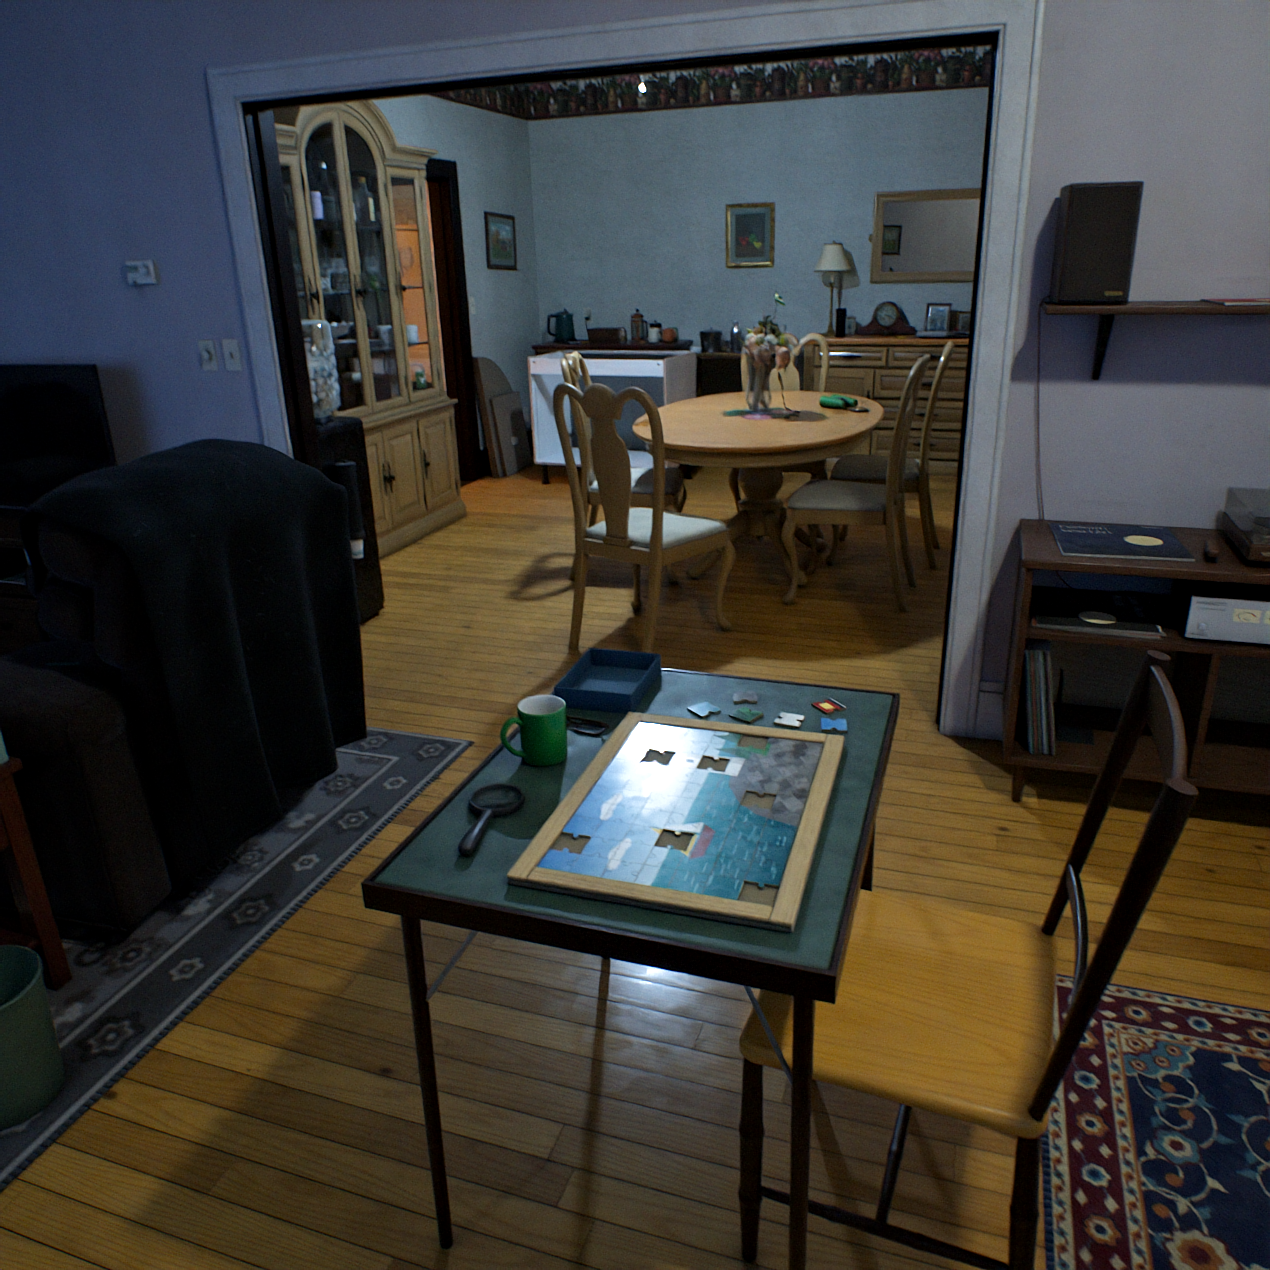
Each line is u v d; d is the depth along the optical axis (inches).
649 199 290.20
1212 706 115.65
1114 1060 75.79
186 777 95.53
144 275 142.78
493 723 135.00
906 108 260.76
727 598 180.80
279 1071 77.55
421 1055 57.42
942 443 269.04
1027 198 104.20
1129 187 94.43
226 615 88.92
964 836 105.90
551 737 63.28
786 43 106.63
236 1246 63.53
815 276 282.84
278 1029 81.86
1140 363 106.85
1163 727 50.90
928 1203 65.15
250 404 146.00
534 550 213.93
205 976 87.76
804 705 71.55
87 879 88.49
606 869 52.30
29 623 153.54
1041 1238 62.50
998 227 106.07
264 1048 79.89
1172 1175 66.13
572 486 153.50
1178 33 95.73
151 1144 71.21
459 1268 61.83
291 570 97.81
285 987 86.65
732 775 61.31
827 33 104.87
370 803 115.31
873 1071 53.16
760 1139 57.89
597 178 292.88
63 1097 75.05
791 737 65.61
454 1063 77.92
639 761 63.34
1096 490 112.75
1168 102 97.95
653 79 278.33
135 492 82.61
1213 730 113.37
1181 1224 62.74
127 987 86.61
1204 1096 72.22
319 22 122.81
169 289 143.62
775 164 275.90
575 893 50.91
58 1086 75.27
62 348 153.78
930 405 181.66
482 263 275.61
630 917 49.23
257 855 105.71
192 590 85.27
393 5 119.17
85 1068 77.79
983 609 120.80
